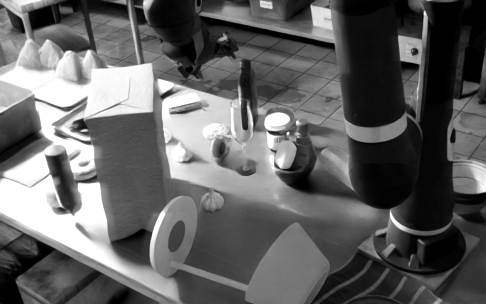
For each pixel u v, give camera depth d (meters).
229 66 4.285
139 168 1.550
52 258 2.258
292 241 1.340
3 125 2.009
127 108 1.483
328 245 1.581
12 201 1.830
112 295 2.309
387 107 1.096
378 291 1.445
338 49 1.080
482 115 3.554
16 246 2.325
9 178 1.916
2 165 1.974
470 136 3.396
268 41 4.560
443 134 1.328
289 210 1.703
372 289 1.451
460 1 1.178
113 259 1.600
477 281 1.448
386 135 1.122
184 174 1.873
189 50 1.345
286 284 1.316
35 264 2.239
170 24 1.250
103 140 1.499
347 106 1.125
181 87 2.315
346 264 1.520
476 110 3.601
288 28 4.168
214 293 1.480
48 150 1.636
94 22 5.102
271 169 1.861
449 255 1.483
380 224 1.590
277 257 1.318
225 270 1.538
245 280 1.506
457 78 3.649
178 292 1.491
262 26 4.265
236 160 1.912
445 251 1.473
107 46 4.703
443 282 1.453
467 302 1.400
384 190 1.185
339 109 3.724
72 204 1.708
